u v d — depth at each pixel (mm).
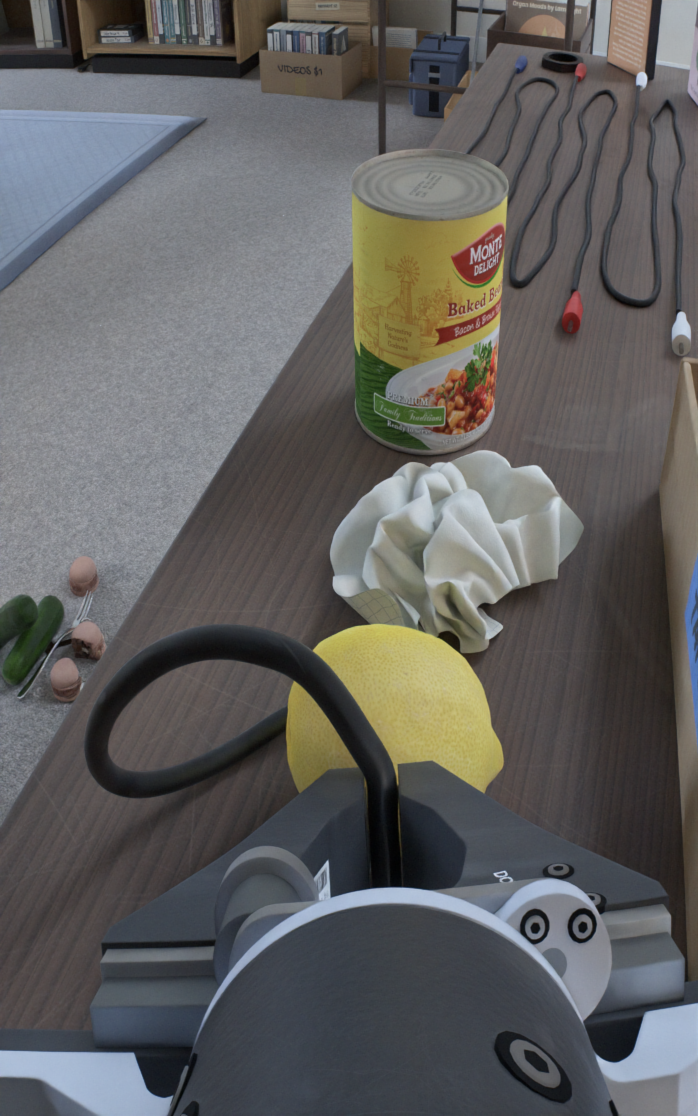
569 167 716
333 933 97
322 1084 71
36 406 1839
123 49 3598
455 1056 74
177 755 316
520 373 490
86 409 1824
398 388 422
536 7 3114
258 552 390
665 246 609
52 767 311
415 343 407
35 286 2240
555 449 440
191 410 1811
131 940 132
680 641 328
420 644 270
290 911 112
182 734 322
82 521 1572
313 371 493
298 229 2429
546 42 2929
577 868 144
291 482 424
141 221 2507
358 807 187
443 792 187
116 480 1653
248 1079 77
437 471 375
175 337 2023
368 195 398
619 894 133
